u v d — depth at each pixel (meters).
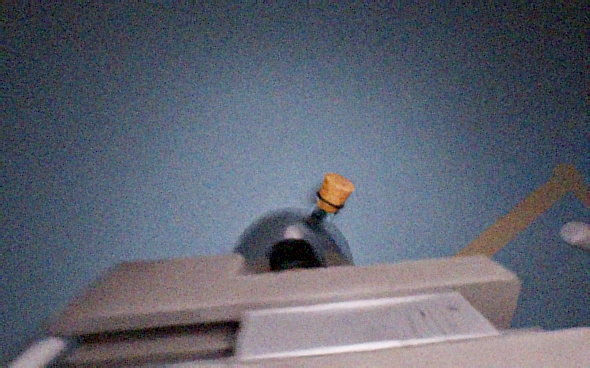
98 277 0.208
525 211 0.252
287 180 0.246
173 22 0.298
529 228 0.247
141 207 0.229
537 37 0.331
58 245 0.214
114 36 0.286
